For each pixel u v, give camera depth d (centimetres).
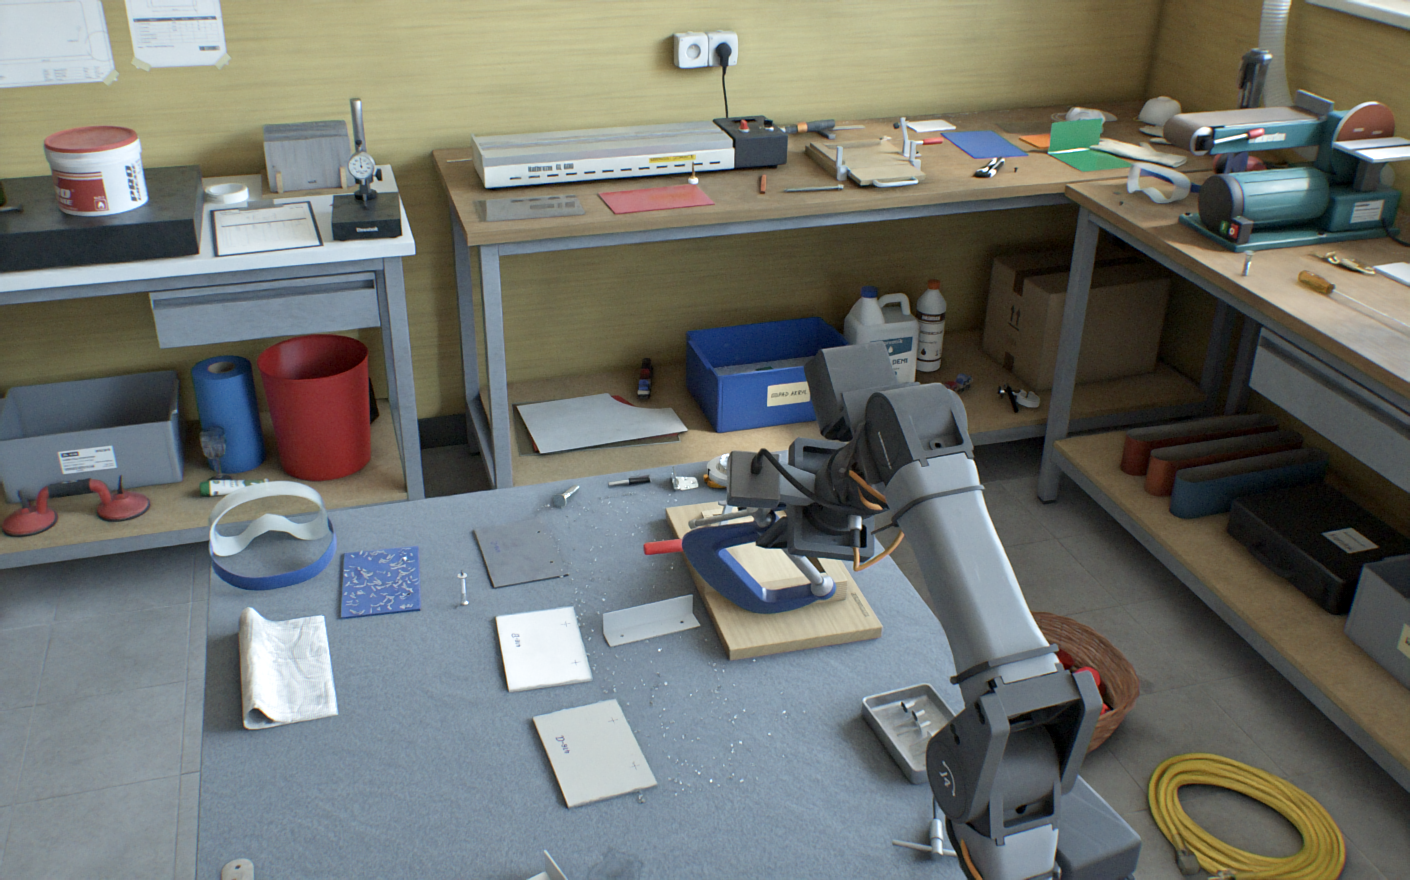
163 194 294.9
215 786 143.5
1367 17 312.3
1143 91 402.0
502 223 297.4
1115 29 389.9
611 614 166.9
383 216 296.0
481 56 342.2
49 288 280.8
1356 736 257.5
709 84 362.7
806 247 393.7
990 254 412.9
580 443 347.2
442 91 343.4
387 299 302.8
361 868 133.5
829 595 130.9
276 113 334.3
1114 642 309.0
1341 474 343.3
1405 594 278.8
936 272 410.3
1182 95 386.1
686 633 168.2
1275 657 277.7
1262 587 294.1
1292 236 289.3
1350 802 263.9
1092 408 370.0
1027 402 367.7
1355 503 308.7
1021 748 92.3
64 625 311.1
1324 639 277.6
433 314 370.2
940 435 98.0
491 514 192.9
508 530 188.6
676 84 360.1
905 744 149.9
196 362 357.4
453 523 190.6
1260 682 296.6
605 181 325.0
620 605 173.4
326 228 302.3
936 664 163.2
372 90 338.4
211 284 290.1
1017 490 369.7
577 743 149.6
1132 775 270.0
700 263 386.3
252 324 296.5
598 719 153.2
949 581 92.4
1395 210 293.2
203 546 341.1
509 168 314.9
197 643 305.6
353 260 296.6
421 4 332.3
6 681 293.0
